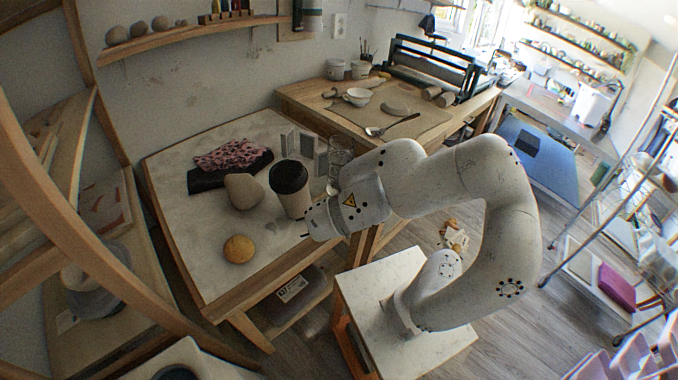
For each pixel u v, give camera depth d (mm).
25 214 138
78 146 246
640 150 2242
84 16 361
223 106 926
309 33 991
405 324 517
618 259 1396
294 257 550
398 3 1264
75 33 347
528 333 1046
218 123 952
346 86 990
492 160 251
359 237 898
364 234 906
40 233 146
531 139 2130
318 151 685
